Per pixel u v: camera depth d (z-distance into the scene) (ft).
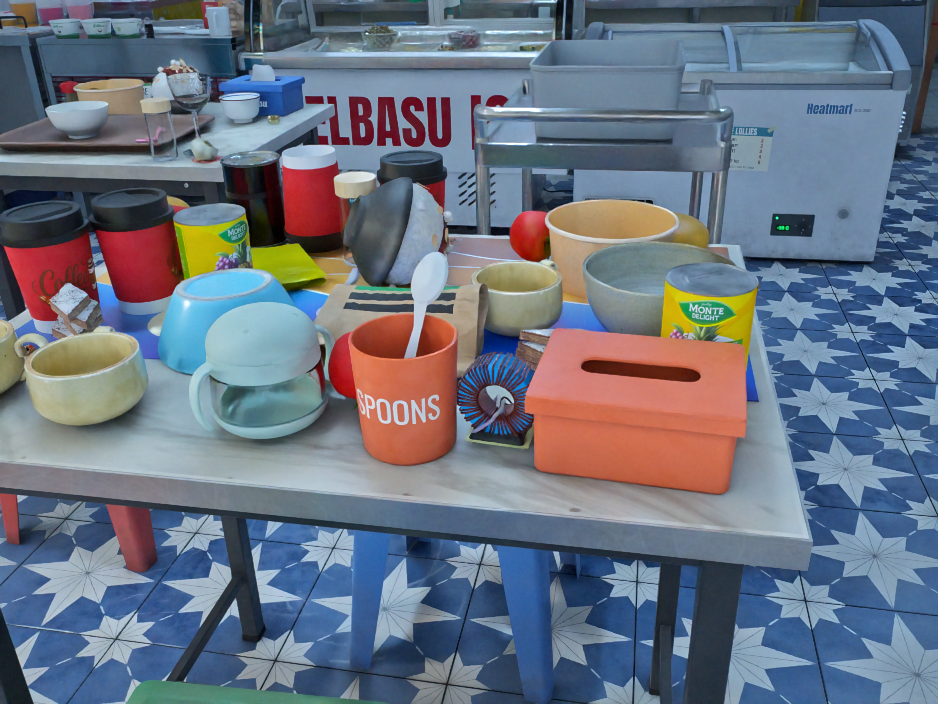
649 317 2.607
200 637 4.345
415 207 3.096
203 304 2.675
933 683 4.582
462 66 9.952
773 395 2.483
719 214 4.617
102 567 5.598
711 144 4.810
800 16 15.315
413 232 3.081
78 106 5.974
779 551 1.932
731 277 2.411
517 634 4.403
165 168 5.121
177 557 5.670
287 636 5.011
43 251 2.838
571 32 9.739
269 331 2.214
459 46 10.796
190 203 13.027
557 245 3.151
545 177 12.582
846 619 5.009
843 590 5.222
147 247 3.007
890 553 5.511
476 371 2.198
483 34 11.787
